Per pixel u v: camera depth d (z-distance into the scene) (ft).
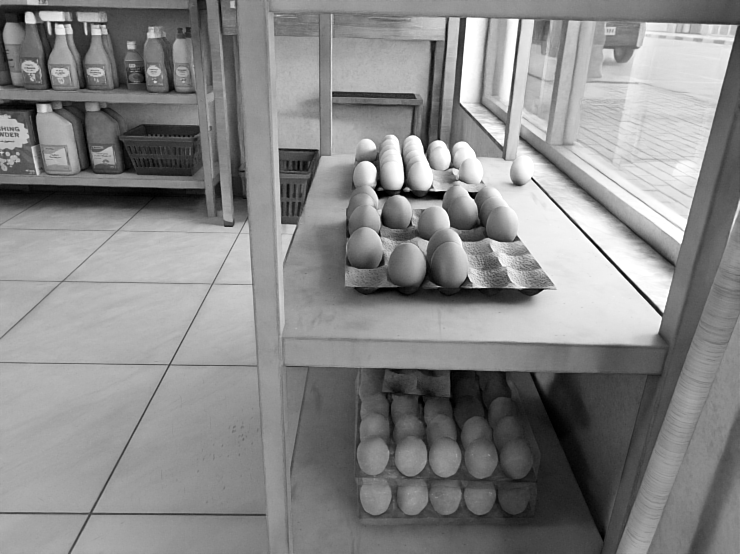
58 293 5.628
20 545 3.013
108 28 7.802
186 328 5.080
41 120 7.338
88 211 7.861
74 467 3.528
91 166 8.070
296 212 7.497
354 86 8.082
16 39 7.199
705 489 1.913
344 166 4.067
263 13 1.532
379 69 7.990
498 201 2.725
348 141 8.387
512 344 1.946
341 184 3.647
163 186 7.601
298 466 2.977
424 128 8.307
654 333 2.022
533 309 2.165
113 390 4.240
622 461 2.523
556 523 2.685
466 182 3.489
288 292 2.242
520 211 3.238
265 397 2.022
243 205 8.267
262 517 3.218
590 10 1.537
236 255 6.599
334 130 8.326
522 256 2.458
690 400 1.649
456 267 2.155
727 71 1.669
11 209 7.856
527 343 1.946
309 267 2.464
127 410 4.035
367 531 2.617
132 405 4.087
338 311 2.111
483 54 7.075
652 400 2.051
